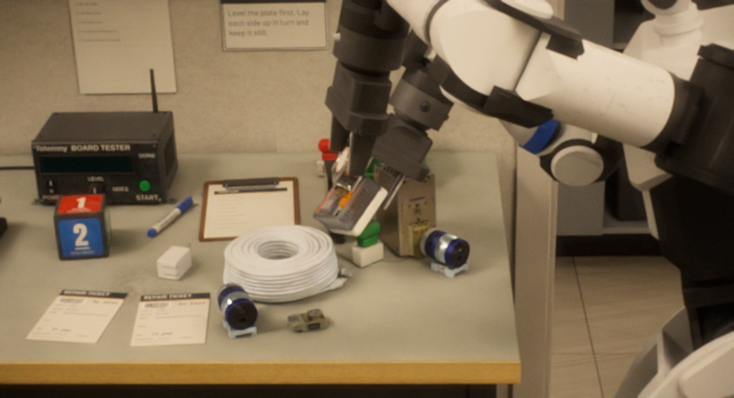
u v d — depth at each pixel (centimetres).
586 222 390.1
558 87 139.0
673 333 195.7
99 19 243.3
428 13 144.8
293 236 207.9
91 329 193.9
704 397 181.3
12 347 190.4
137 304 200.7
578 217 389.5
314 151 252.9
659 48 169.5
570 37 138.4
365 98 165.2
